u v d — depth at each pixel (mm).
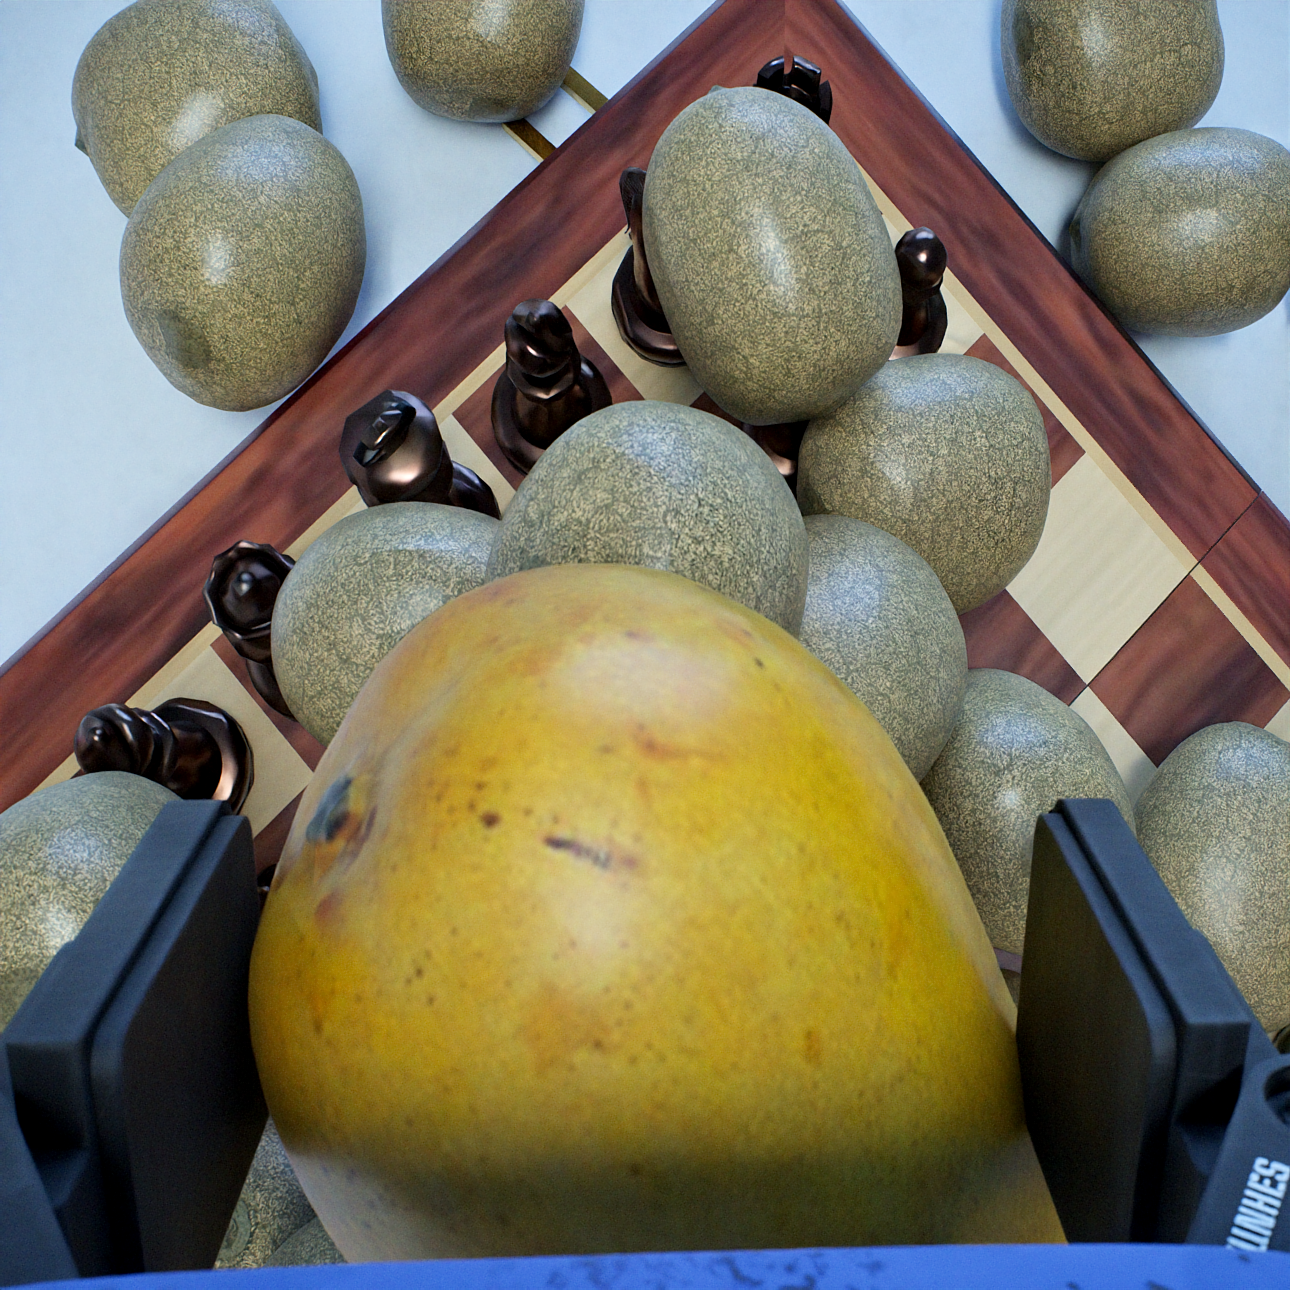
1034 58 318
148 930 118
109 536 314
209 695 283
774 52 311
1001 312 308
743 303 222
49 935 202
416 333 296
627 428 186
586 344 299
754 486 193
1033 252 311
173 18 290
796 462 293
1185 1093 113
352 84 332
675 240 224
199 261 259
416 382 294
